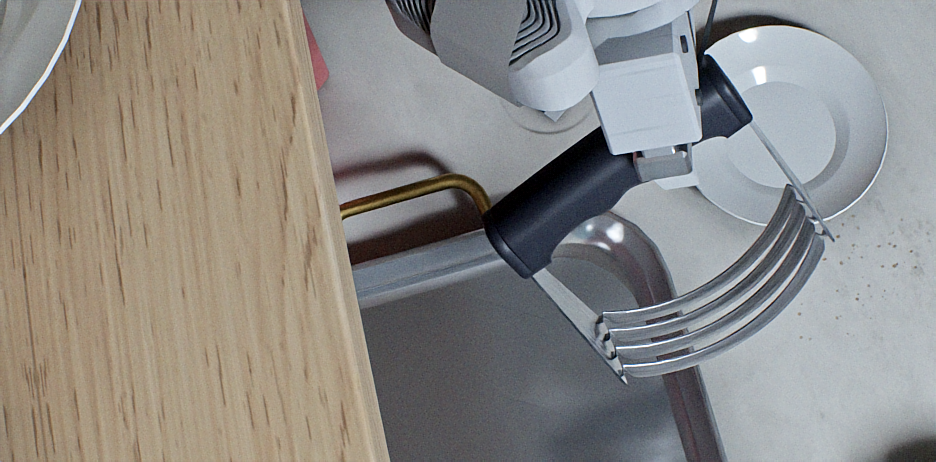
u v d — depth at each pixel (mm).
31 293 355
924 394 748
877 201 787
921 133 798
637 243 777
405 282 795
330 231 353
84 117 370
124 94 371
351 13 864
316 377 339
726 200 782
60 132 369
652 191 804
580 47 458
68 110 371
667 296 763
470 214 812
